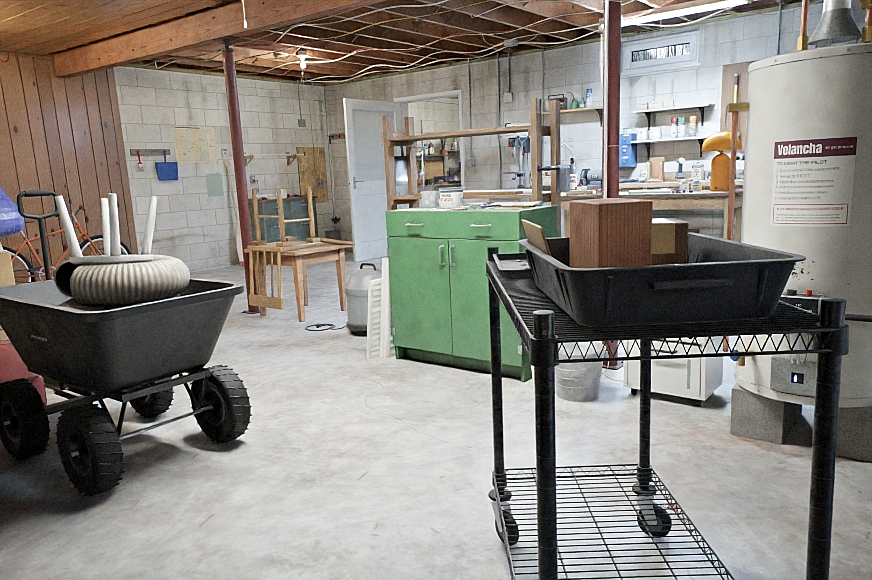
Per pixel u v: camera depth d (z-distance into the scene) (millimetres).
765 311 1070
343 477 2520
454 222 3599
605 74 3419
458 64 8332
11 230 3394
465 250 3587
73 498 2465
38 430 2750
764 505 2197
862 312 2395
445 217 3630
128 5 5023
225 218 8660
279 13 4814
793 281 2454
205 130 8335
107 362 2385
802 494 2260
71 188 7151
